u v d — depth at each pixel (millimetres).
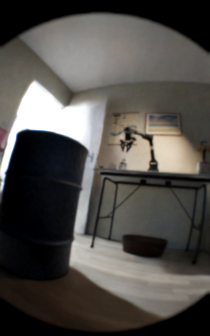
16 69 1502
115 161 2055
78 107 2401
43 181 629
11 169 642
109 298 505
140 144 1970
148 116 1996
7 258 542
